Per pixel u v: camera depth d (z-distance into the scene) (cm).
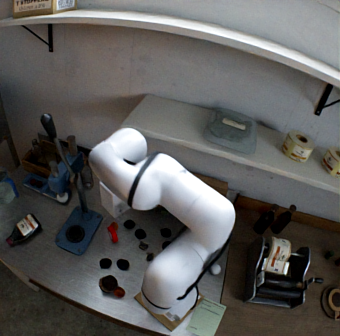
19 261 72.7
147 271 38.0
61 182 63.8
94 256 82.5
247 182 104.1
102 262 80.4
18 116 116.1
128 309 69.5
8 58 91.1
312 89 69.2
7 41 84.5
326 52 59.2
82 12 57.7
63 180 64.7
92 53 82.1
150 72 82.4
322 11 50.9
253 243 89.9
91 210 96.6
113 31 74.5
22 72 95.2
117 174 38.5
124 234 92.4
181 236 42.0
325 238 103.0
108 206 53.6
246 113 83.1
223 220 35.0
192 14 64.9
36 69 92.4
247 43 46.0
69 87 95.2
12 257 73.0
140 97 90.4
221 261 89.2
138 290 75.6
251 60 70.0
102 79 89.0
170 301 37.8
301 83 69.3
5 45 86.2
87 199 102.2
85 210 89.6
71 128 111.0
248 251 92.4
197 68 77.1
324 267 89.5
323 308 72.6
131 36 74.6
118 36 75.5
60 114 106.9
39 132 118.6
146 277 38.1
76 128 110.1
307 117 76.3
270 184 101.2
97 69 86.4
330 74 44.7
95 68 86.3
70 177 65.6
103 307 68.3
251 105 80.5
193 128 73.9
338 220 103.6
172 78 82.0
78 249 81.4
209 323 68.9
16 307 120.7
